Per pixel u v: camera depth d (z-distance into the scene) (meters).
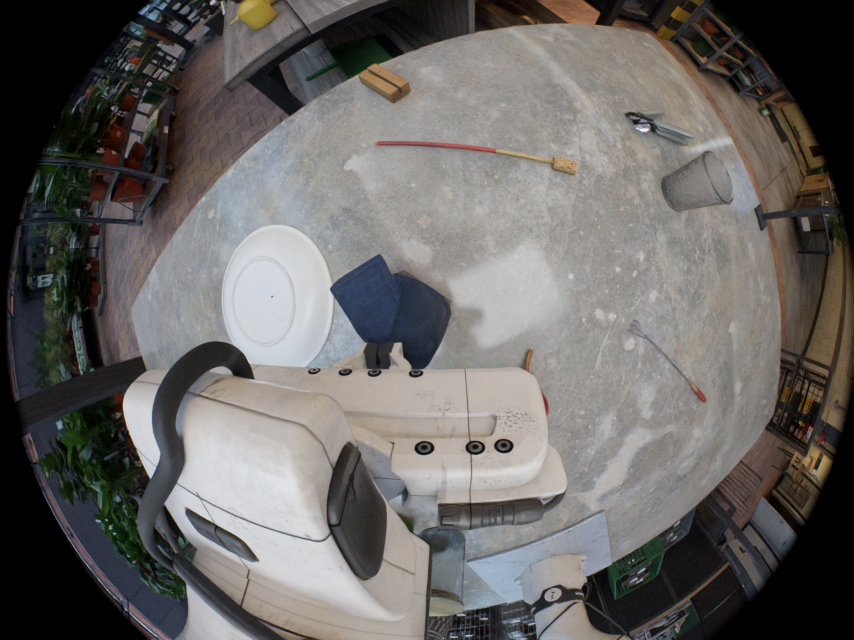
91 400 0.363
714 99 0.693
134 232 1.404
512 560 0.433
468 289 0.383
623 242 0.347
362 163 0.374
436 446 0.110
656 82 0.271
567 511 0.414
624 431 0.383
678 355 0.355
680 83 0.251
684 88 0.252
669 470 0.381
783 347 0.874
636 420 0.378
